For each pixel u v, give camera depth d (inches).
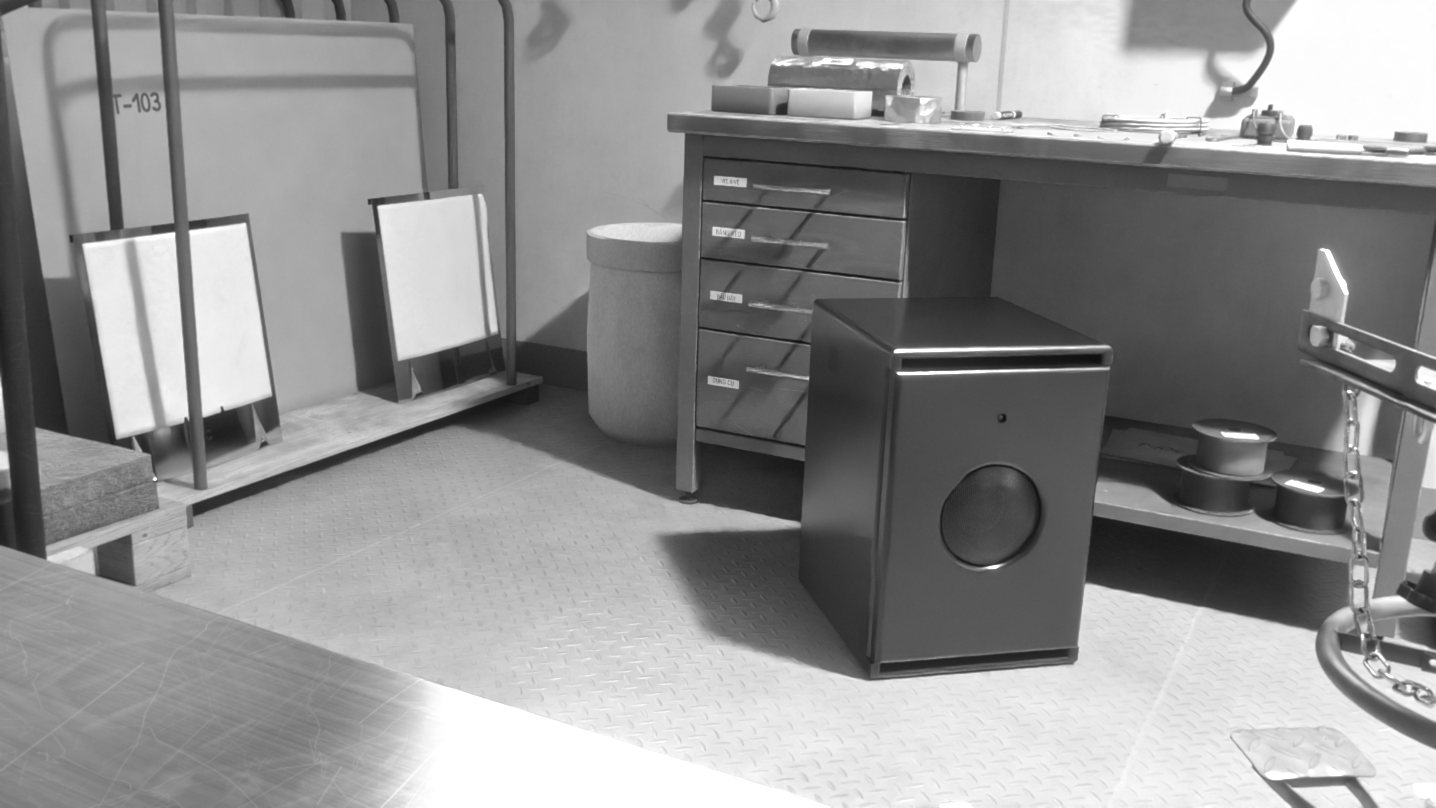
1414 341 107.74
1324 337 43.24
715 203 108.12
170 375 108.87
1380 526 95.47
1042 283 124.59
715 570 101.72
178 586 95.25
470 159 152.59
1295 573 105.21
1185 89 114.96
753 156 105.56
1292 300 114.64
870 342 82.64
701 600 96.15
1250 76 112.31
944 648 84.79
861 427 84.75
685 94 137.80
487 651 86.98
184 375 110.02
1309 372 115.27
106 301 103.88
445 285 138.46
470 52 149.32
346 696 15.43
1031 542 84.39
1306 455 112.21
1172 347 120.28
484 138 151.01
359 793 13.48
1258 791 73.48
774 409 109.71
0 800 13.11
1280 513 95.52
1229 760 76.65
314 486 117.15
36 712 14.81
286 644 16.68
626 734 77.20
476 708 15.27
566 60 143.65
